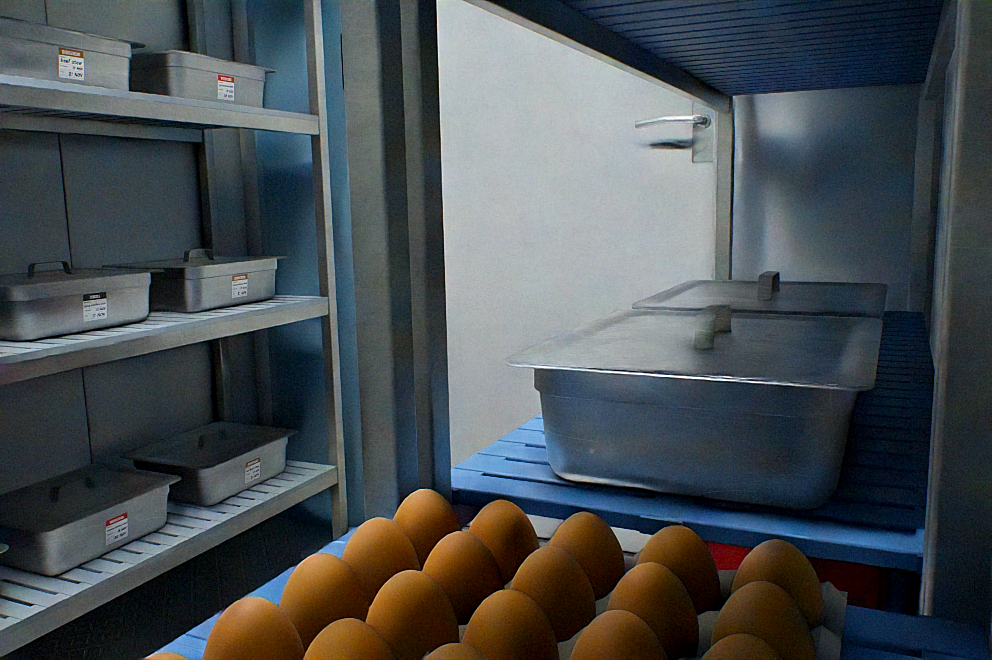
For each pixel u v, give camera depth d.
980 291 0.418
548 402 0.660
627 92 1.951
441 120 2.164
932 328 1.574
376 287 0.569
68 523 1.503
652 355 0.668
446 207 2.197
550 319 2.120
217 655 0.341
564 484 0.675
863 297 1.010
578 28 0.888
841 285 1.145
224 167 2.278
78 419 1.905
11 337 1.456
